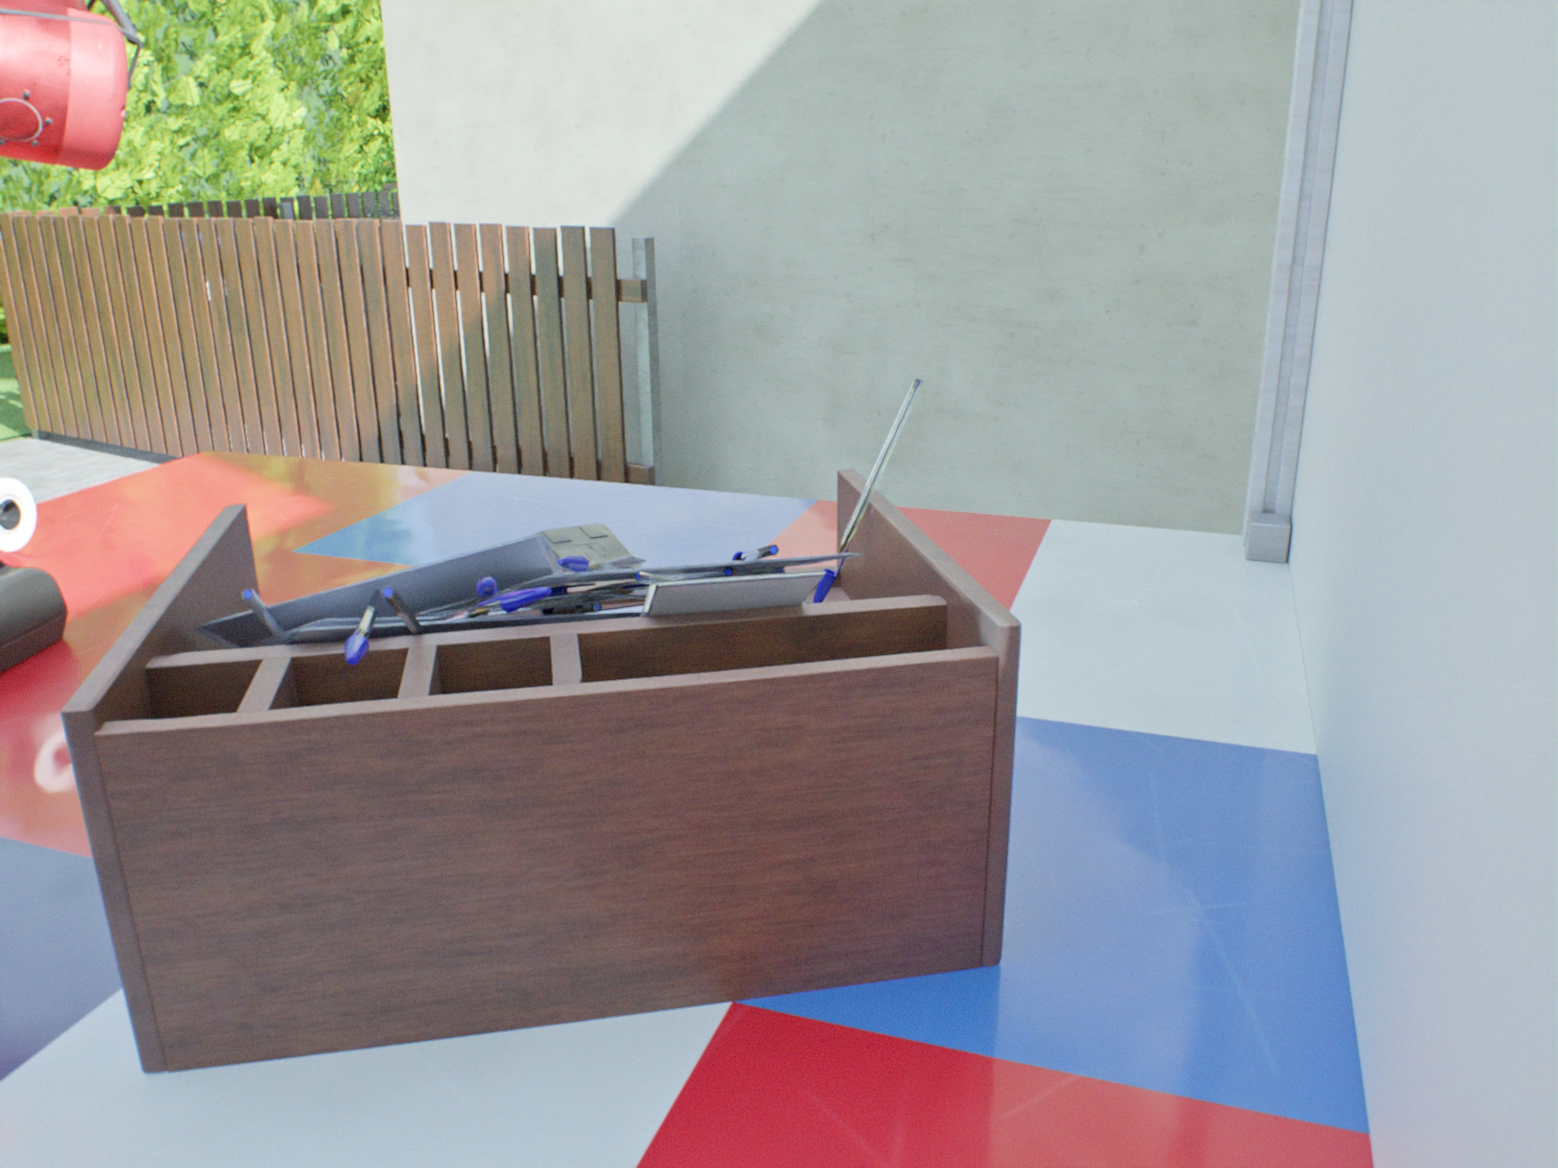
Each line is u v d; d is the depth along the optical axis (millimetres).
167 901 486
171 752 467
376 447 4530
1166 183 3164
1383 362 656
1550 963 286
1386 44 765
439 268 4109
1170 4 3036
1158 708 840
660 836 520
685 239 3988
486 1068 514
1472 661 394
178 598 576
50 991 560
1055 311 3415
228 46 10478
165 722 469
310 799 484
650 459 3931
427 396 4312
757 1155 468
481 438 4229
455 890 509
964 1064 515
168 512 1318
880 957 562
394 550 1185
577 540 994
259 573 1124
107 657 502
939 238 3532
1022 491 3620
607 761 504
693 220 3951
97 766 463
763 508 1312
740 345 3992
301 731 475
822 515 1286
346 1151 470
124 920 485
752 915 541
